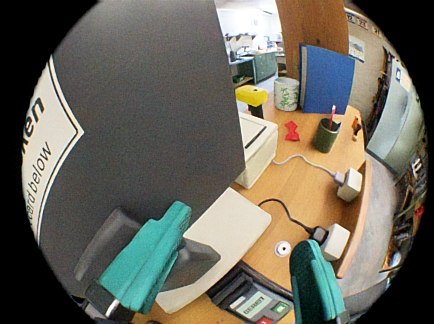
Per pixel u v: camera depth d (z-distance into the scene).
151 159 0.065
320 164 0.348
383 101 0.684
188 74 0.058
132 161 0.057
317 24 0.275
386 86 0.493
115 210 0.053
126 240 0.055
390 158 0.795
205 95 0.073
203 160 0.098
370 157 1.169
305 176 0.337
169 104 0.059
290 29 0.417
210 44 0.055
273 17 2.520
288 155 0.395
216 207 0.282
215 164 0.111
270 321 0.101
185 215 0.070
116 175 0.052
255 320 0.113
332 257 0.141
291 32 0.433
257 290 0.162
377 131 0.885
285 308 0.115
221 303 0.141
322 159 0.356
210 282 0.183
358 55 0.761
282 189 0.332
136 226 0.060
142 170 0.063
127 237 0.055
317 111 0.493
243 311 0.133
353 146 0.351
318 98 0.442
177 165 0.081
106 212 0.051
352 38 0.595
